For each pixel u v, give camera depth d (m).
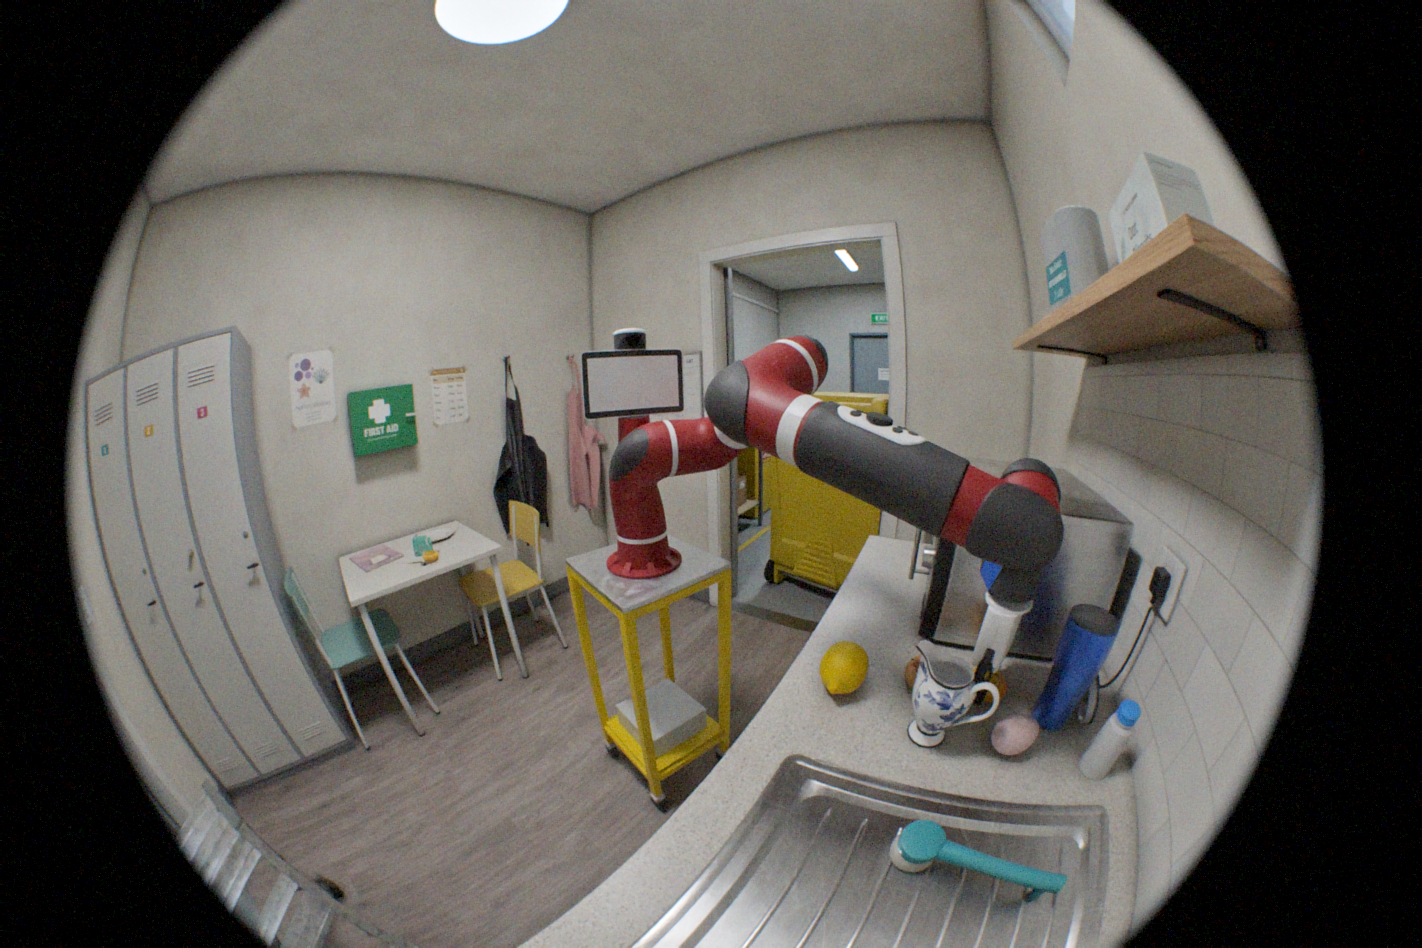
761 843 0.286
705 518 2.317
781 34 0.701
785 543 2.450
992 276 1.150
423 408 1.676
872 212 1.371
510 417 2.071
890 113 1.070
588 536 2.753
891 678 0.520
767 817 0.319
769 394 0.463
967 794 0.281
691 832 0.308
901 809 0.293
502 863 0.731
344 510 1.361
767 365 0.514
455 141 1.118
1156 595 0.242
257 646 0.698
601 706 1.202
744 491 3.678
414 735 1.195
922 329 1.404
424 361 1.637
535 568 2.387
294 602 0.851
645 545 0.971
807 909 0.201
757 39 0.743
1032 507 0.267
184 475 0.457
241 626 0.648
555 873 0.739
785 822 0.313
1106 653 0.260
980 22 0.319
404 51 0.431
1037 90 0.329
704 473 2.250
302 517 1.168
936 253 1.267
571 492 2.587
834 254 3.274
